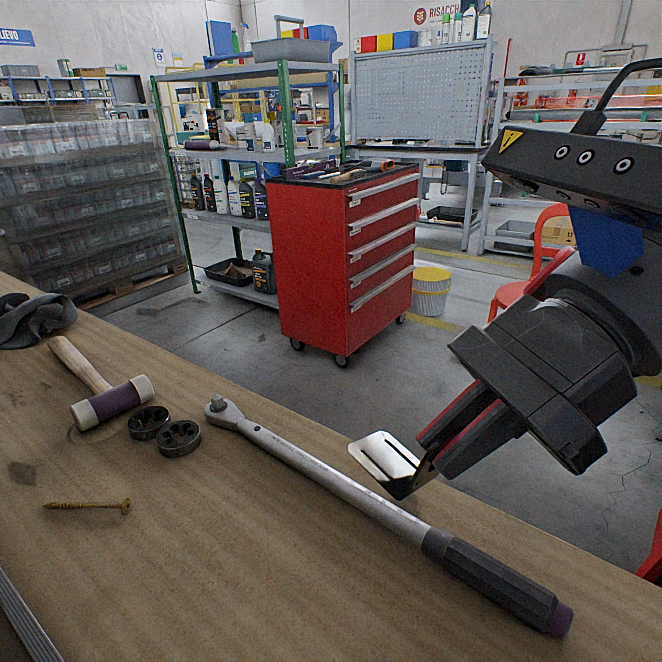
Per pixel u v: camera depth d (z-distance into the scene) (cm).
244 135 272.0
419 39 346.5
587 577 38.6
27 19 932.2
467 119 342.7
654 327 23.4
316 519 45.1
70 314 85.9
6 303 86.1
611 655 33.2
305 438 56.0
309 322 221.0
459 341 30.3
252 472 51.2
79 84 1041.9
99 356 76.8
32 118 781.2
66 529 45.2
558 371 24.8
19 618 36.1
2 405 65.0
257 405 62.5
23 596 39.1
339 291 199.9
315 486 48.9
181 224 302.8
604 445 23.6
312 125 856.1
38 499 48.9
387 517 42.5
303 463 49.3
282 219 203.5
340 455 53.0
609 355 23.6
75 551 42.9
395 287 239.9
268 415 60.4
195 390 66.4
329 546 42.3
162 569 40.9
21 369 74.0
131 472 51.9
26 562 42.1
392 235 215.4
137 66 1138.7
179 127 1224.3
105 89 1086.7
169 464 52.9
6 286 110.1
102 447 56.0
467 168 560.6
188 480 50.5
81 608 38.0
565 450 23.0
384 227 212.9
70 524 45.8
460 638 34.7
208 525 44.9
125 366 73.5
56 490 49.9
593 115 22.0
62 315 85.0
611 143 19.3
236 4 1325.9
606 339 24.8
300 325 226.2
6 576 39.5
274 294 289.7
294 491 48.4
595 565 39.5
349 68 1048.1
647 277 23.7
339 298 201.6
